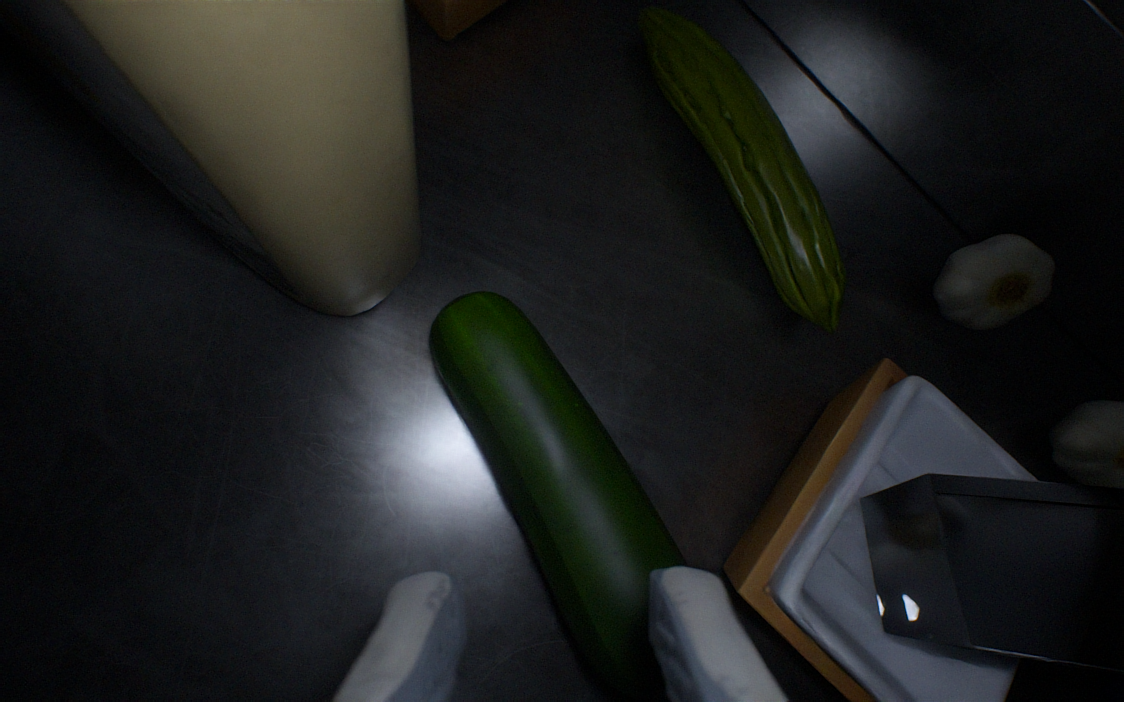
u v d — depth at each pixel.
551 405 0.162
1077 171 0.241
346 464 0.181
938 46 0.243
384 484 0.182
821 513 0.174
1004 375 0.272
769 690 0.065
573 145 0.238
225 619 0.161
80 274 0.174
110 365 0.170
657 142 0.251
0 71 0.184
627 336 0.221
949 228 0.289
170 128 0.089
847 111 0.290
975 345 0.272
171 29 0.068
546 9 0.253
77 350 0.169
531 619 0.184
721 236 0.247
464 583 0.181
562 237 0.225
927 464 0.210
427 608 0.082
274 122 0.088
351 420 0.185
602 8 0.262
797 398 0.236
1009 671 0.173
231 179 0.101
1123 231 0.245
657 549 0.152
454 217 0.214
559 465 0.156
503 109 0.233
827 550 0.195
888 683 0.164
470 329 0.162
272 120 0.087
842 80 0.280
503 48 0.241
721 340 0.233
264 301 0.187
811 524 0.174
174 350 0.175
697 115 0.234
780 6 0.277
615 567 0.146
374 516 0.179
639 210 0.238
